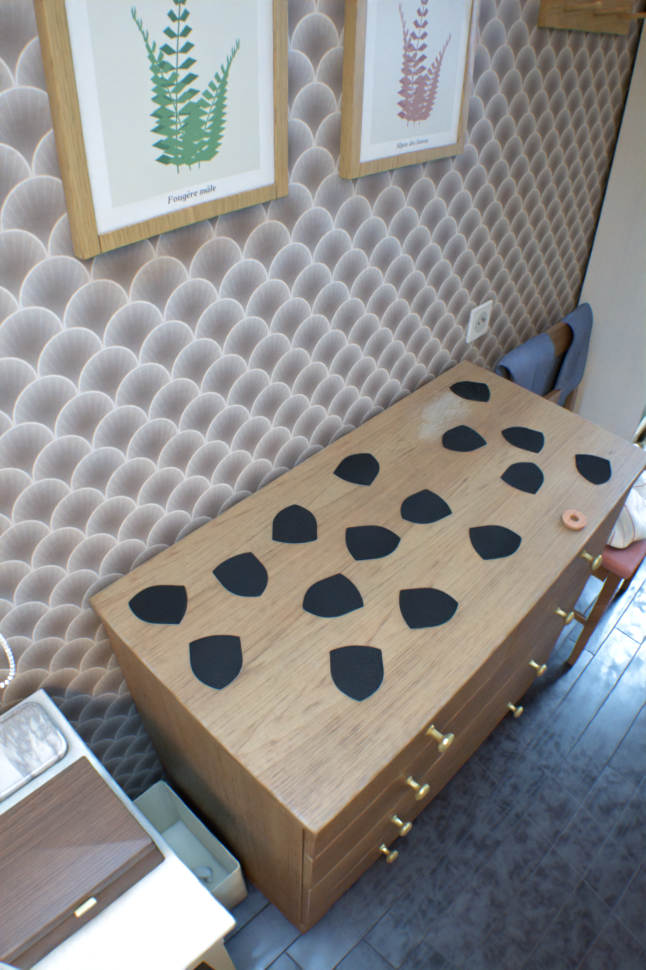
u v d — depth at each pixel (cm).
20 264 60.3
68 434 75.8
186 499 98.2
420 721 76.1
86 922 66.0
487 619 87.8
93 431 78.5
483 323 140.7
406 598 90.5
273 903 129.3
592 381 189.0
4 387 66.0
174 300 77.5
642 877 131.9
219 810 108.4
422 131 91.4
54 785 71.6
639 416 182.1
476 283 131.1
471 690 94.8
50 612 87.9
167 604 89.3
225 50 61.6
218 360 88.5
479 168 110.6
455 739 112.2
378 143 86.1
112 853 65.8
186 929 66.6
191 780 112.4
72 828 67.7
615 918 125.2
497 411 125.5
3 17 46.3
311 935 125.7
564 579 109.3
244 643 84.9
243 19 60.8
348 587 92.0
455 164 104.7
